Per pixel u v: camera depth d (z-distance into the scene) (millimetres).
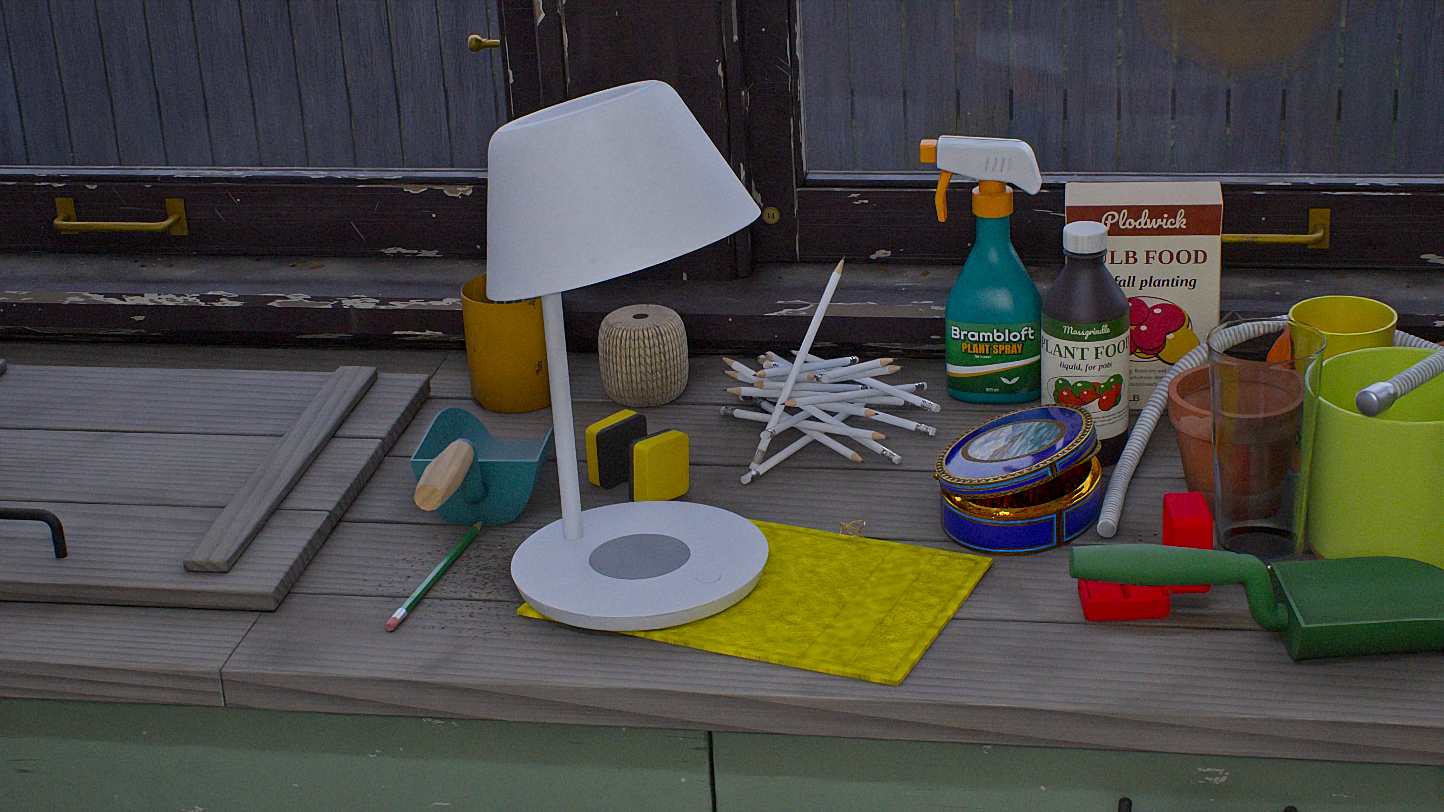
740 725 1751
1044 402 2033
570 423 1886
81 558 1940
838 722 1736
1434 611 1777
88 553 1947
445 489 1849
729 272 2288
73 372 2285
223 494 2032
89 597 1906
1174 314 2094
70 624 1885
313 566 1951
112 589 1899
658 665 1781
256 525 1956
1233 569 1723
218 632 1861
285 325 2322
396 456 2133
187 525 1983
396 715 1799
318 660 1814
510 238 1732
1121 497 1955
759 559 1872
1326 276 2222
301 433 2104
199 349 2372
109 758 1896
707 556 1882
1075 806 1763
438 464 1871
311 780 1871
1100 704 1701
